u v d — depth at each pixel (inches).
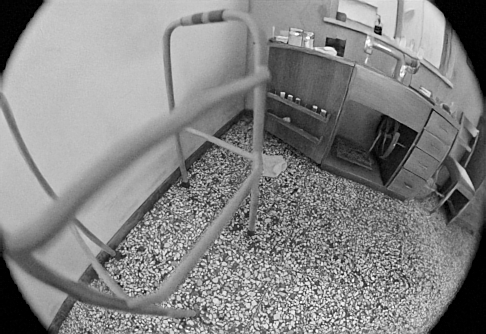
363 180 39.88
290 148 51.66
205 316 19.40
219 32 33.95
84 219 18.82
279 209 35.59
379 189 38.36
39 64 6.34
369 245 27.47
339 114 33.71
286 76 37.53
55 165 12.98
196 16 11.25
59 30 6.46
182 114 5.36
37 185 10.33
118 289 7.92
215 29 32.19
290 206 36.16
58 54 8.28
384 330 11.86
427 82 24.11
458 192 22.83
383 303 16.78
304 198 37.76
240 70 51.39
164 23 20.36
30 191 9.17
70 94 12.48
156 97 26.90
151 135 4.49
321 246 28.83
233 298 22.12
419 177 27.31
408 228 28.42
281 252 28.44
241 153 19.65
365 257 25.60
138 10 14.86
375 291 19.44
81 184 2.91
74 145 15.40
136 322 16.13
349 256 26.44
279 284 23.89
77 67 11.78
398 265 22.00
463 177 16.82
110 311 16.03
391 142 31.37
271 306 20.98
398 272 20.74
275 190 39.46
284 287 23.42
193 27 26.39
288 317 19.23
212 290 22.99
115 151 3.75
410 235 26.74
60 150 13.38
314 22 34.52
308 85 34.21
